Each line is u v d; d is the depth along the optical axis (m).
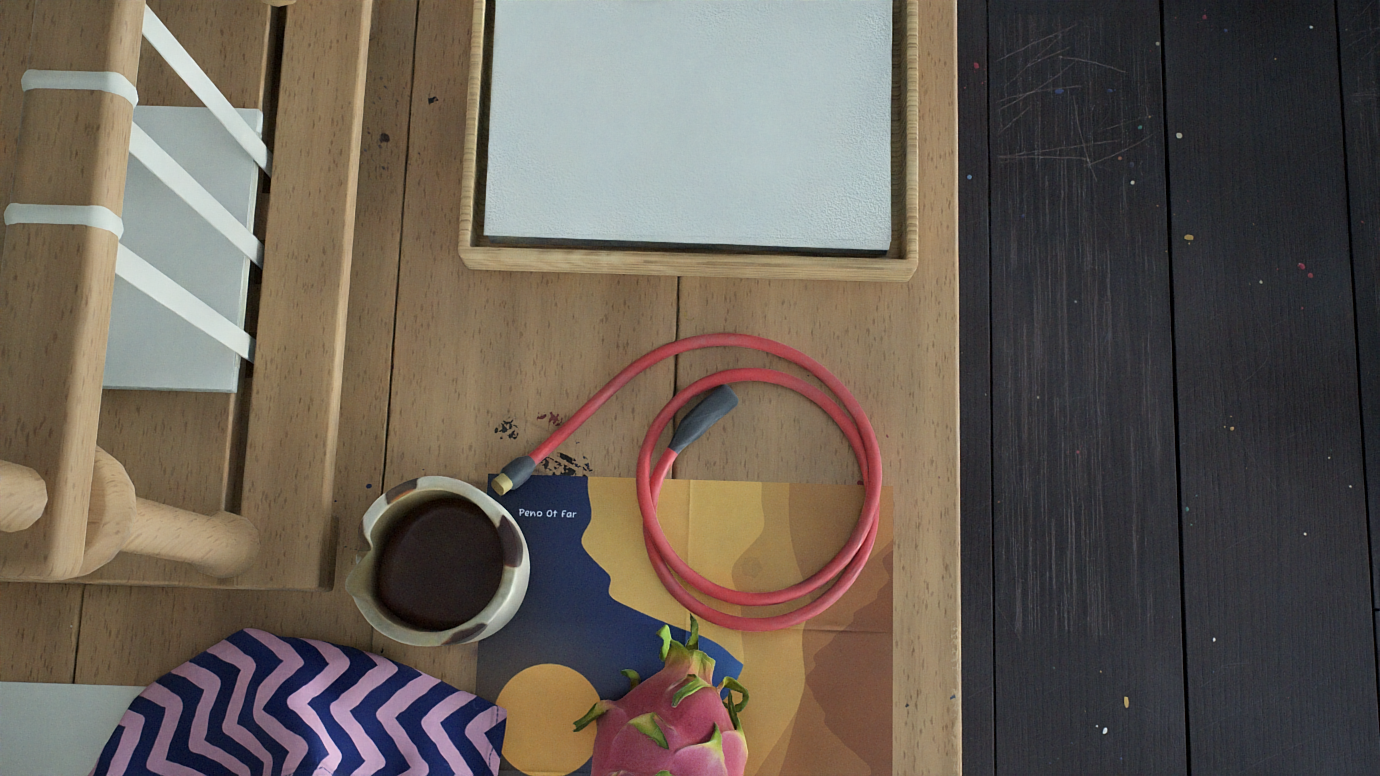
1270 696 1.564
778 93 0.747
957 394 0.740
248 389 0.743
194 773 0.702
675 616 0.718
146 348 0.705
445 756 0.698
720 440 0.736
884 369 0.742
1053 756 1.554
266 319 0.716
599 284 0.753
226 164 0.723
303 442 0.703
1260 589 1.586
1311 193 1.675
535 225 0.735
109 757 0.699
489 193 0.738
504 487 0.706
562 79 0.750
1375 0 1.721
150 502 0.576
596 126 0.745
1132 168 1.683
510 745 0.706
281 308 0.717
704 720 0.649
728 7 0.757
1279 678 1.567
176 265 0.713
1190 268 1.658
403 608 0.713
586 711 0.709
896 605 0.719
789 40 0.753
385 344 0.747
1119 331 1.645
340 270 0.720
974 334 1.645
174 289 0.611
